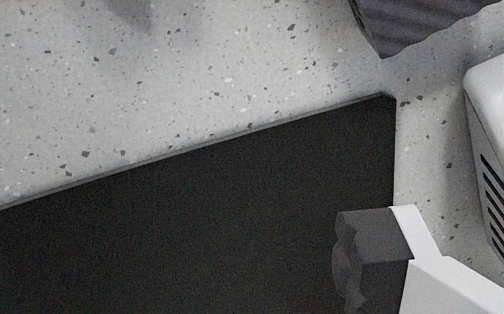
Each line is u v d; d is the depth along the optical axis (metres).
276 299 0.436
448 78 0.383
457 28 0.363
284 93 0.343
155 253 0.369
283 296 0.437
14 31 0.263
